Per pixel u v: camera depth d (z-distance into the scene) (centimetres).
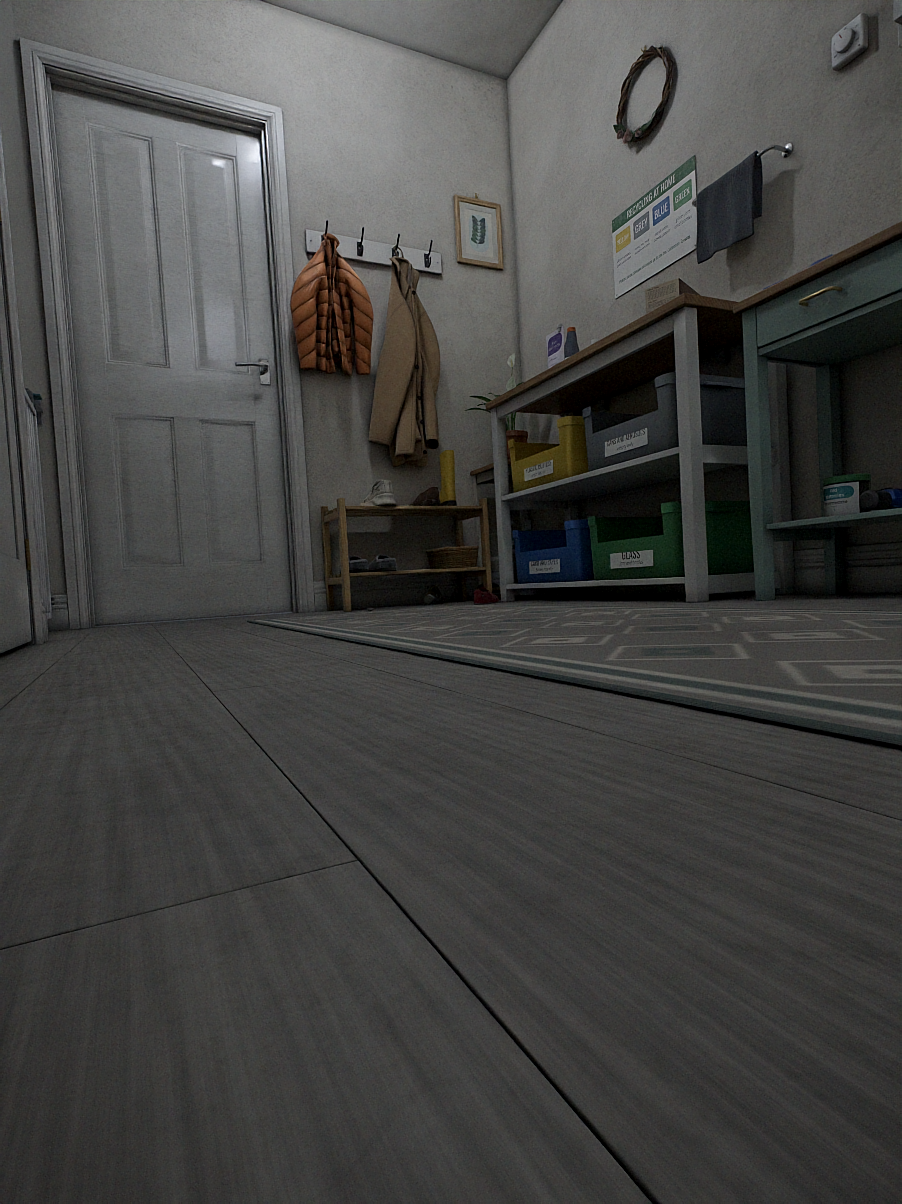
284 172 276.8
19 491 160.3
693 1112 11.9
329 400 286.2
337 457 287.7
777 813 25.7
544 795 29.2
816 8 185.6
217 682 73.1
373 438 285.6
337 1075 13.3
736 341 210.7
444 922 18.8
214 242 272.9
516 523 326.2
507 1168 11.0
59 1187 11.2
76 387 248.5
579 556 234.7
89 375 253.3
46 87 243.5
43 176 240.7
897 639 73.0
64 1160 11.8
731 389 197.9
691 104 225.1
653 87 239.9
